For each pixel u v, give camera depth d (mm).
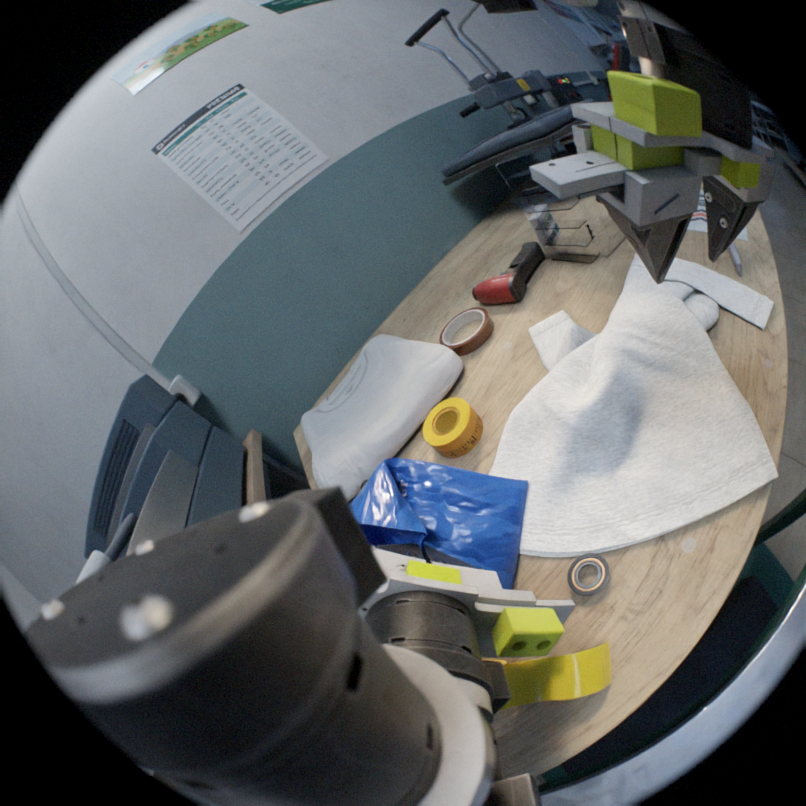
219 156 406
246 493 441
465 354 442
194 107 286
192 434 429
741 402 135
